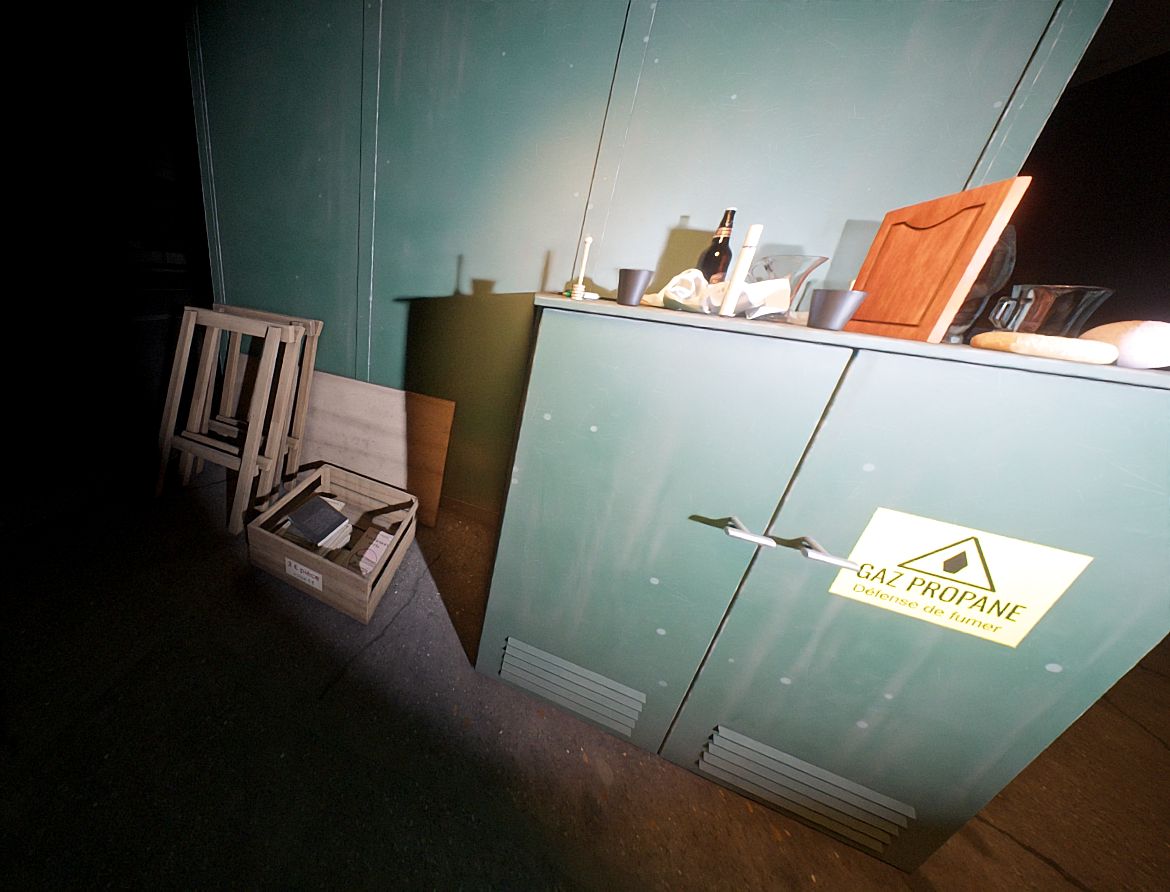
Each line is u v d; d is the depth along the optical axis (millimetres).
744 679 478
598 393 445
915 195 597
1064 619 348
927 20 544
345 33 844
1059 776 605
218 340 1108
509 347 909
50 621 662
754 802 529
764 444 397
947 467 348
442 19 767
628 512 472
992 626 369
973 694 391
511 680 619
